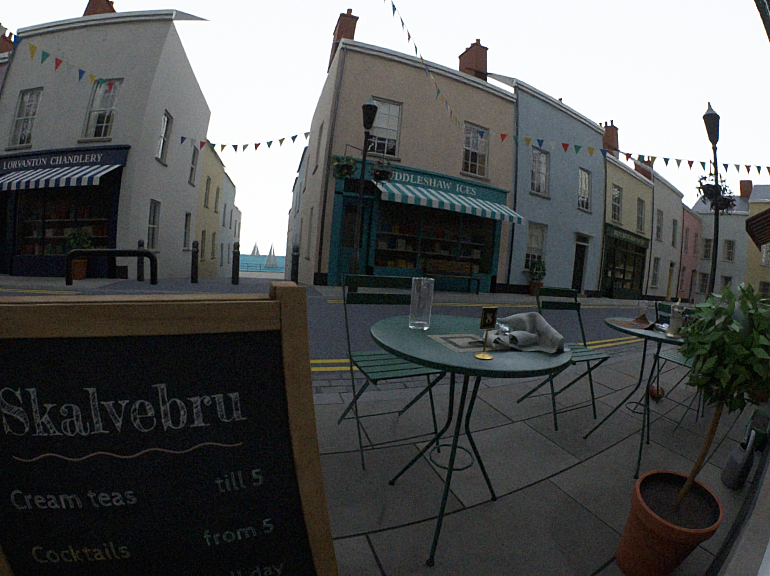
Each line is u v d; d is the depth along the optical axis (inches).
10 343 7.73
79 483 8.84
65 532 7.61
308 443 16.22
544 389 89.83
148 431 11.58
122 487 10.18
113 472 10.08
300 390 16.34
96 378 10.39
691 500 24.35
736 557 6.43
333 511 38.96
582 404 78.36
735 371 17.83
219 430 13.74
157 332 12.30
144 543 10.07
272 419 15.48
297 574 14.59
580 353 68.27
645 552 22.37
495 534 35.40
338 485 44.97
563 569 27.56
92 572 7.79
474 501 42.76
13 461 6.83
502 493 44.43
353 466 50.48
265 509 14.39
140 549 9.83
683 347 25.69
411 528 36.86
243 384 14.82
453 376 38.17
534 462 52.82
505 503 41.90
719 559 15.93
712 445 48.33
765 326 16.62
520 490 44.88
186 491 12.12
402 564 30.39
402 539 34.70
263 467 14.77
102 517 9.12
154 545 10.35
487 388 89.88
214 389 13.90
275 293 17.60
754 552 6.10
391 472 49.74
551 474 48.61
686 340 24.57
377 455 54.51
